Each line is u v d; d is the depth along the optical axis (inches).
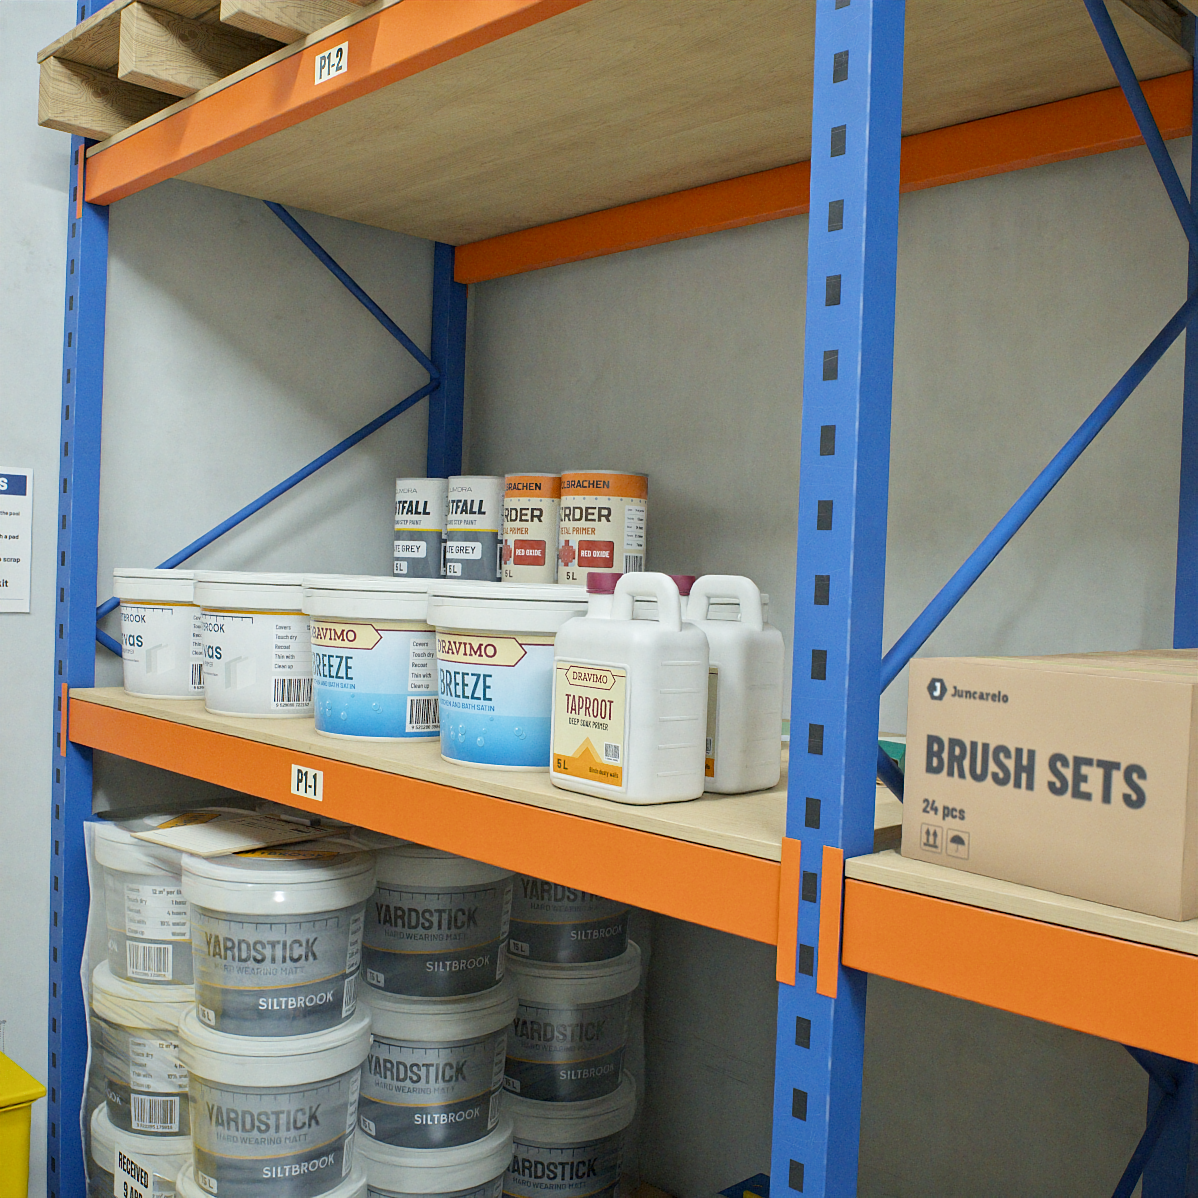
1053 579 91.42
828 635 52.15
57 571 107.60
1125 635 87.67
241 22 79.21
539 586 81.10
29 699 107.88
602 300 124.13
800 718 53.10
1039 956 45.75
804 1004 52.81
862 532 51.78
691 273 116.05
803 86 84.82
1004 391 94.22
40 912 109.18
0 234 104.58
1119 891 44.86
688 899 57.62
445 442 131.30
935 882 48.74
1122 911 44.43
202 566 118.09
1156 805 43.85
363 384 129.00
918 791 51.79
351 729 81.13
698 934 114.80
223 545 119.43
